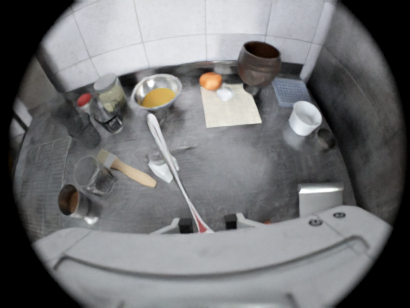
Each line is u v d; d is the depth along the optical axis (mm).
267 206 396
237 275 56
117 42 442
